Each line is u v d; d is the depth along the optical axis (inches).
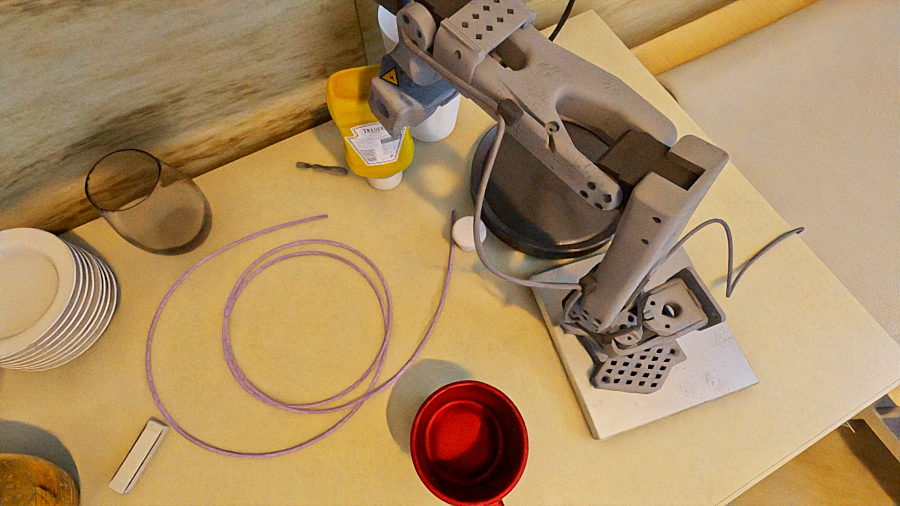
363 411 16.92
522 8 9.70
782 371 17.49
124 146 18.01
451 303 18.43
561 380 17.34
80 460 16.30
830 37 27.96
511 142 20.50
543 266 19.02
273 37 17.20
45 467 14.52
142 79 16.10
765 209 20.01
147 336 17.91
